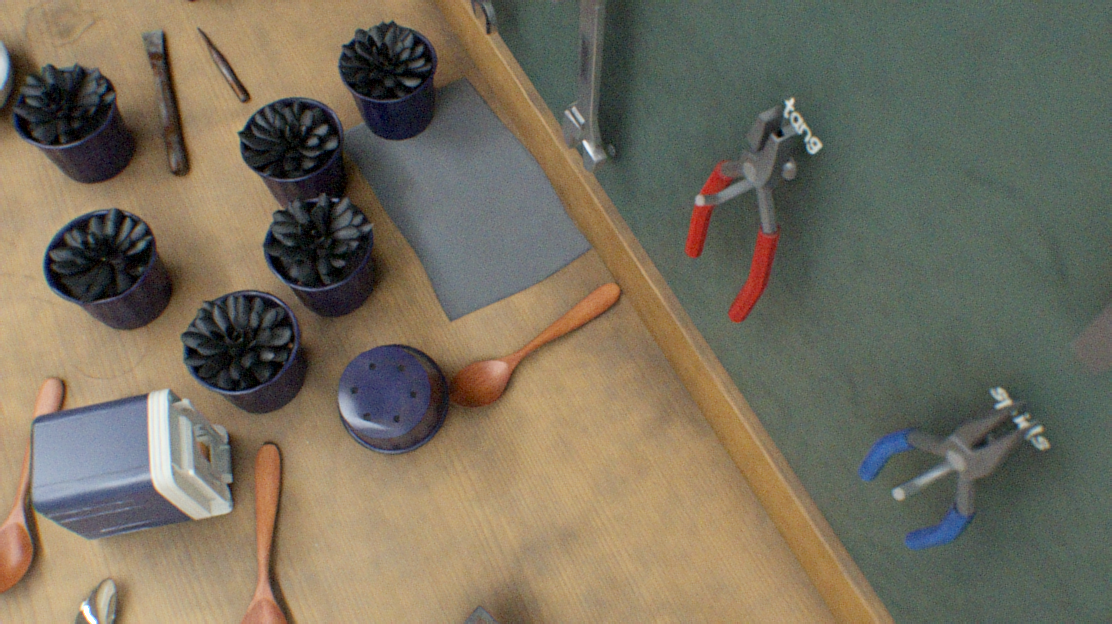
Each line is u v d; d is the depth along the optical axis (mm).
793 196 548
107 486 736
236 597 812
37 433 752
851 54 444
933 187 432
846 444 626
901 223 466
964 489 472
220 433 863
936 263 455
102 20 1092
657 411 890
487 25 851
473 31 1015
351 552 830
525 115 978
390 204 985
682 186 683
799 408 668
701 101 599
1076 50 331
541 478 860
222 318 832
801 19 467
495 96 1050
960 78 387
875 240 493
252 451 869
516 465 865
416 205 985
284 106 936
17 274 946
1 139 1018
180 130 1025
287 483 856
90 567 822
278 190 936
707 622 807
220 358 811
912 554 610
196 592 813
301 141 913
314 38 1083
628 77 685
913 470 562
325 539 834
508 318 931
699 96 599
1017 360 432
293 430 878
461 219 979
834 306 561
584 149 753
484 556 829
